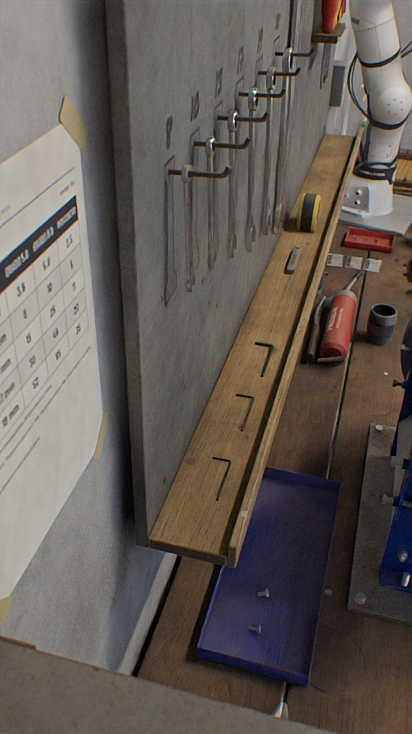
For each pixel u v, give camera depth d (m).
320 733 0.416
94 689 0.435
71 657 0.676
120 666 0.867
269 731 0.416
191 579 1.031
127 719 0.421
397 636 0.962
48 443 0.532
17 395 0.468
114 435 0.687
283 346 1.076
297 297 1.199
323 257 1.286
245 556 1.066
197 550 0.755
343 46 2.348
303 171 1.592
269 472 1.197
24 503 0.509
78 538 0.637
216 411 0.945
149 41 0.512
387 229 2.016
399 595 1.006
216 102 0.729
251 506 0.803
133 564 0.843
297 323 1.130
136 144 0.522
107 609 0.768
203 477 0.842
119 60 0.479
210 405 0.955
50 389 0.519
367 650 0.943
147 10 0.498
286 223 1.447
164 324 0.682
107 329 0.616
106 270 0.590
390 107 1.852
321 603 0.973
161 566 0.996
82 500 0.630
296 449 1.266
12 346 0.450
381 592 1.010
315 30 1.364
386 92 1.846
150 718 0.421
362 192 2.067
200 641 0.931
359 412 1.355
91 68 0.494
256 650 0.939
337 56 2.207
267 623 0.972
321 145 1.855
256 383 0.997
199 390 0.896
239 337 1.094
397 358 1.507
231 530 0.776
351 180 2.080
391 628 0.971
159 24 0.526
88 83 0.494
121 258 0.569
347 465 1.235
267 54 0.950
